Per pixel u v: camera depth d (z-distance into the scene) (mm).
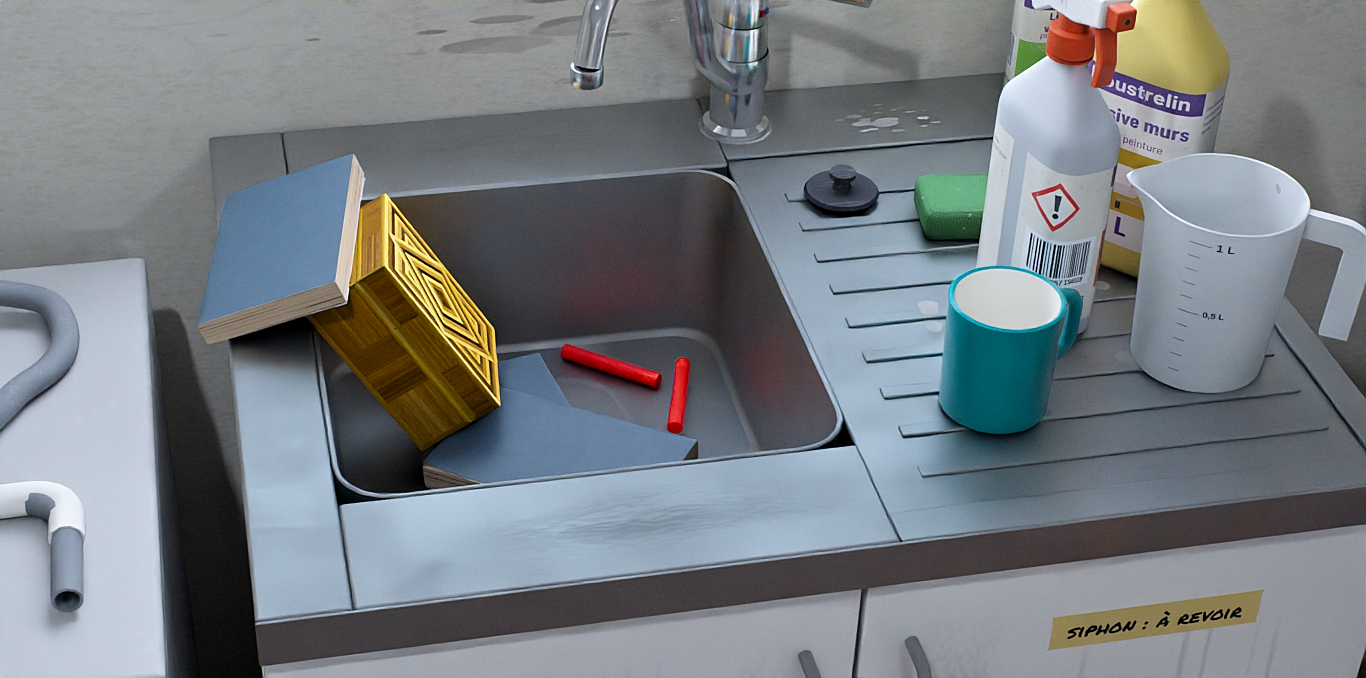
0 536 1506
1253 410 1594
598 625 1449
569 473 1654
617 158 1842
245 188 1741
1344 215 2183
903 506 1493
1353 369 2311
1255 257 1528
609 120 1892
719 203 1837
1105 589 1537
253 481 1485
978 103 1938
